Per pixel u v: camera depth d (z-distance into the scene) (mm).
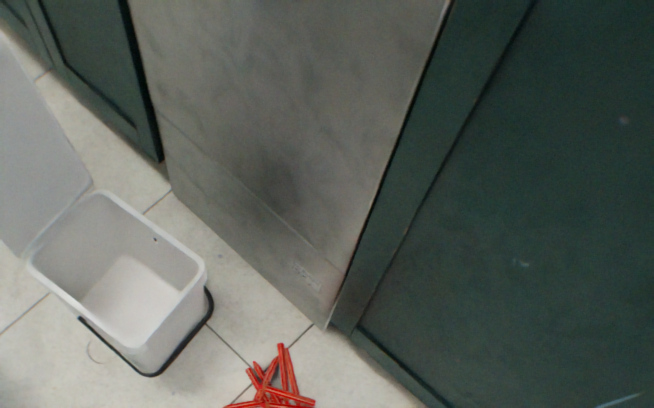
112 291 1010
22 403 955
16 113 689
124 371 972
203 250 1037
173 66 694
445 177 475
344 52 463
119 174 1081
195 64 652
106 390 962
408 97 445
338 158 575
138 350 790
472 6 352
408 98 446
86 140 1103
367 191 578
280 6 482
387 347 811
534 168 402
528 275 485
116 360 977
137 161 1090
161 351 886
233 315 1001
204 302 1008
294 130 598
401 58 424
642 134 340
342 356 980
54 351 981
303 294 918
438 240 544
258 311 1004
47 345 984
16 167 726
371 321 788
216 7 549
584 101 348
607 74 333
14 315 1000
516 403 655
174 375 970
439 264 571
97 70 882
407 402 957
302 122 576
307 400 935
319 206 673
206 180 882
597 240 407
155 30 666
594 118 350
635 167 354
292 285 927
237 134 697
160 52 694
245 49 560
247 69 582
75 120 1116
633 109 335
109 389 963
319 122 555
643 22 313
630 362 470
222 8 543
